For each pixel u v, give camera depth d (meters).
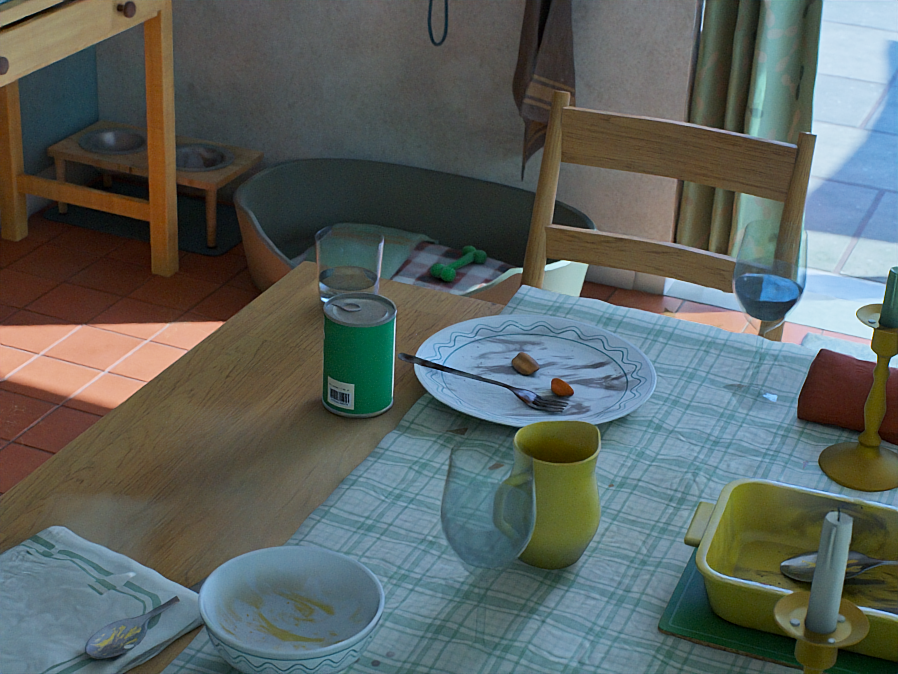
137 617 1.480
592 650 1.481
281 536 1.623
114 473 1.709
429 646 1.472
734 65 3.626
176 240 3.880
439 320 2.046
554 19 3.649
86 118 4.296
